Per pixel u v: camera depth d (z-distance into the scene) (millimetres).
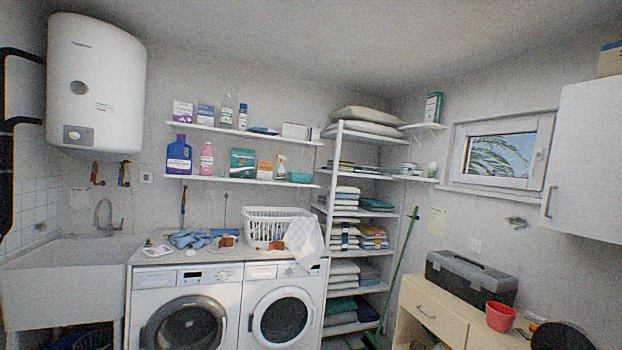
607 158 855
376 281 2149
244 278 1498
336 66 1760
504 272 1327
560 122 982
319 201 2166
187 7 1235
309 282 1664
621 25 992
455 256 1388
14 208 1223
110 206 1632
